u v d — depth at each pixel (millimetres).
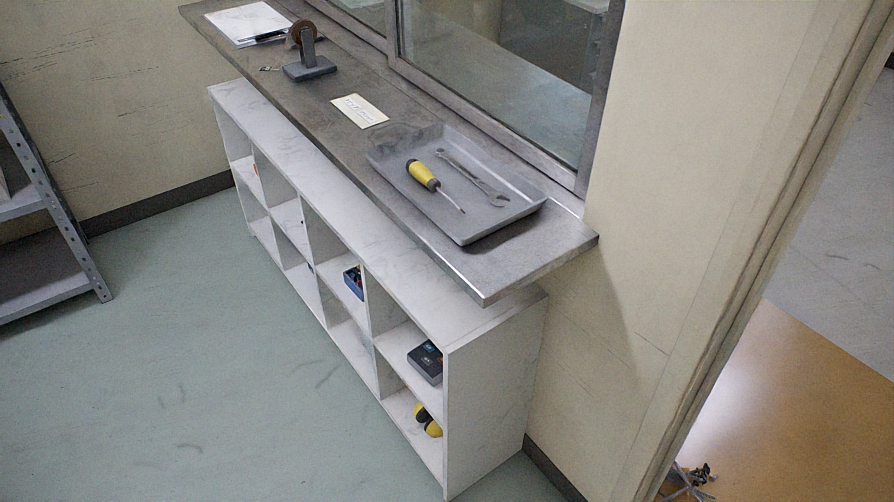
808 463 1862
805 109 746
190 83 2519
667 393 1185
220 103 2092
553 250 1136
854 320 2296
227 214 2760
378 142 1415
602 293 1240
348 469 1841
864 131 3321
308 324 2271
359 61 1738
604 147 1066
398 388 1955
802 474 1835
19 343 2199
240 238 2636
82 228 2585
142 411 1989
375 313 1656
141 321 2280
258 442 1907
